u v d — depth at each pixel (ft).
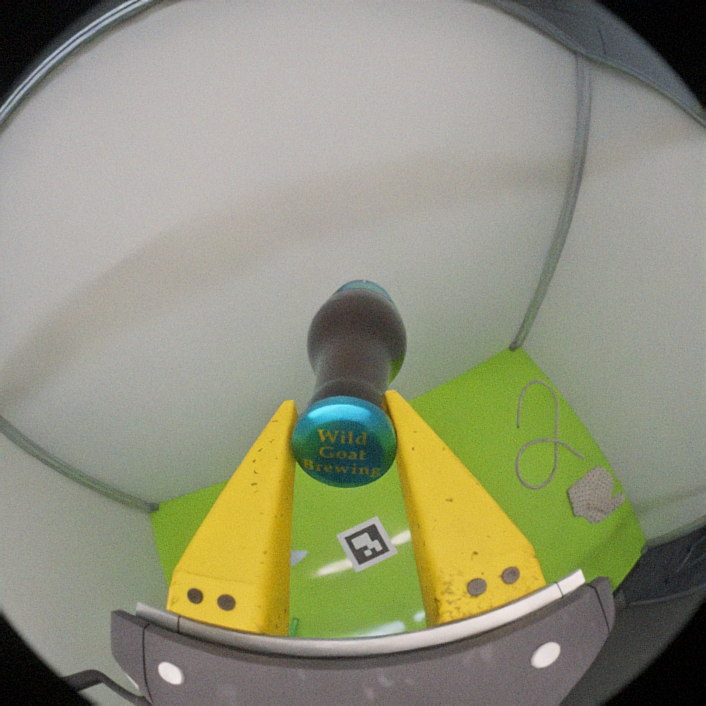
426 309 1.499
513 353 2.387
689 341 0.719
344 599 1.406
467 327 1.825
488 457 1.883
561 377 2.010
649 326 1.034
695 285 0.582
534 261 1.620
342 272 1.107
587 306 1.524
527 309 2.069
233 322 1.053
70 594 0.489
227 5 0.223
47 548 0.560
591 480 1.557
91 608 0.562
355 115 0.665
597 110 0.652
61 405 0.848
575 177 1.100
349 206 0.908
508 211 1.200
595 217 1.157
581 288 1.522
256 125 0.589
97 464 1.222
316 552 1.630
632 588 1.851
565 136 0.905
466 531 0.179
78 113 0.259
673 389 0.898
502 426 2.006
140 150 0.478
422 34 0.454
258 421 1.590
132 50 0.207
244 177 0.694
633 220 0.885
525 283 1.765
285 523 0.239
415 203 0.995
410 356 1.769
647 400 1.146
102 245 0.600
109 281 0.689
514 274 1.624
